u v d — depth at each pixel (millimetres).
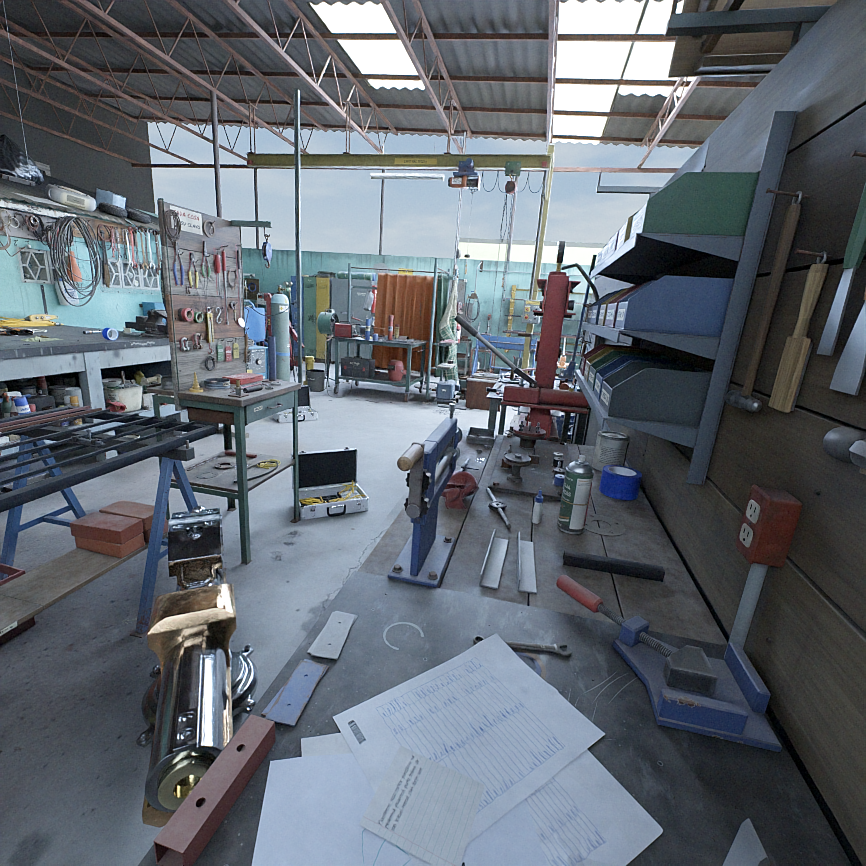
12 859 1131
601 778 526
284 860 429
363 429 5126
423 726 575
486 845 452
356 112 8412
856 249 559
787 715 600
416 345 6781
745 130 1000
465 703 613
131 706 1563
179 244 2138
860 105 619
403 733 563
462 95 7245
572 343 9133
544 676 669
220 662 1324
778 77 873
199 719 1090
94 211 5070
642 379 963
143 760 1389
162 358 4031
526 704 617
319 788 493
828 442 528
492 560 968
